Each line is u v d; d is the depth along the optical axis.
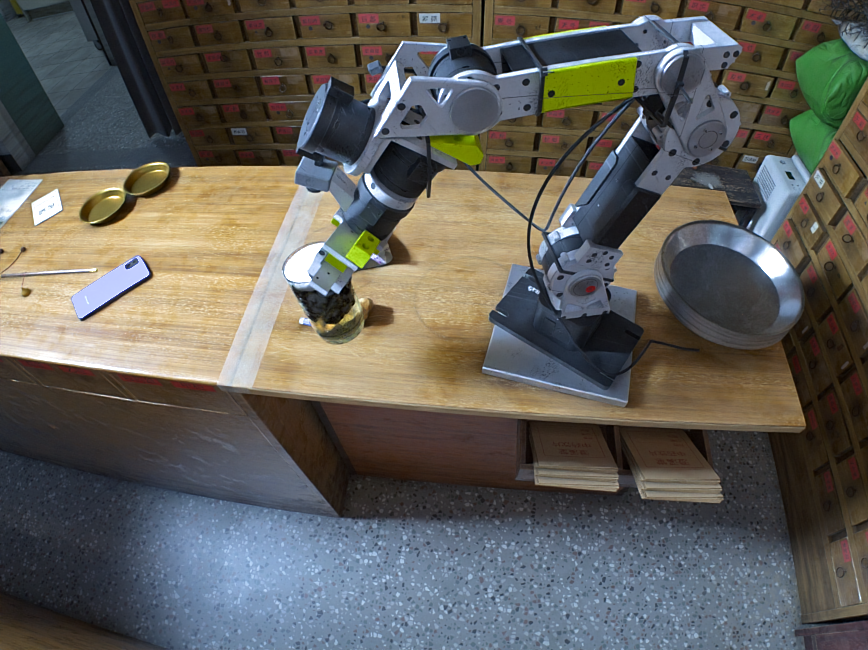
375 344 0.753
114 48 2.220
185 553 1.354
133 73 2.360
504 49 0.405
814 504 1.227
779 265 0.729
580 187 0.964
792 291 0.697
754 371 0.704
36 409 1.008
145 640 1.195
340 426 1.189
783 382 0.690
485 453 1.234
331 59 1.570
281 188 0.986
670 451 0.927
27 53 3.992
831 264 1.249
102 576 1.298
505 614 1.254
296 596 1.289
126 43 2.170
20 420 1.120
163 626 1.223
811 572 1.180
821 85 1.222
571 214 0.587
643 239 0.874
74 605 1.238
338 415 1.134
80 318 0.789
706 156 0.463
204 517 1.422
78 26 4.278
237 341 0.761
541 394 0.695
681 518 1.386
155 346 0.759
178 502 1.449
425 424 1.121
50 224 0.962
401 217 0.491
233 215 0.942
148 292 0.830
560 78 0.374
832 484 1.155
